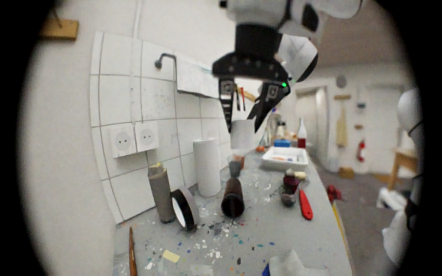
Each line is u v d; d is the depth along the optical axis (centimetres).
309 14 5.3
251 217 27.2
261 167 62.4
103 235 17.9
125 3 16.3
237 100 71.9
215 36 58.5
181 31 38.3
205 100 54.7
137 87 27.6
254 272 13.4
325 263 9.5
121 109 24.2
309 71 20.3
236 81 82.3
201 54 50.3
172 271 14.0
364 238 9.7
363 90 97.7
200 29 47.6
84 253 11.4
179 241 21.1
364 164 115.0
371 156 102.8
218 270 14.7
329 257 9.9
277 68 11.1
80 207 13.5
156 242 19.9
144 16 23.5
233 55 10.4
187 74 35.9
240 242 20.2
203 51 51.3
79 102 13.5
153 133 31.4
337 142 164.4
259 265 14.4
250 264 15.0
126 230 21.1
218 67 11.4
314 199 25.8
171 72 37.6
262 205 31.0
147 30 26.1
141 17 22.7
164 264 15.1
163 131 37.4
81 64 11.8
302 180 38.6
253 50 9.1
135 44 23.7
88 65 13.6
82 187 14.7
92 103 16.5
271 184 42.0
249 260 15.8
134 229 22.3
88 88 15.0
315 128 305.4
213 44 57.5
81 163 14.9
